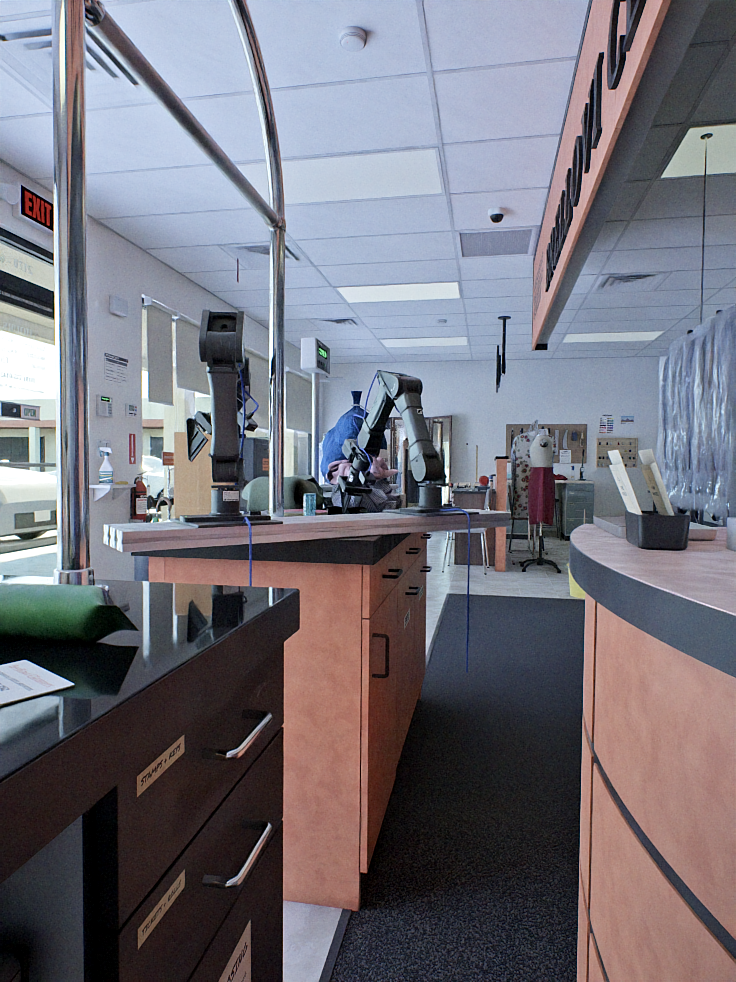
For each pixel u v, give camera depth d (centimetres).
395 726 193.0
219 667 58.9
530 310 675.7
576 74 261.3
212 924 61.1
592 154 215.7
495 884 159.9
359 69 268.7
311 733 150.3
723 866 59.6
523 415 982.9
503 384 986.7
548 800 200.6
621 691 82.8
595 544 103.1
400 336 816.2
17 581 87.1
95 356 439.9
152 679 47.8
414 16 236.9
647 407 949.0
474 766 223.0
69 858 44.5
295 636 150.1
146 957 49.1
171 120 309.7
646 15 141.8
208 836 59.8
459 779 213.6
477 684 307.5
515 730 254.0
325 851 150.7
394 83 278.2
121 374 471.0
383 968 132.8
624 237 460.4
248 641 66.0
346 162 350.1
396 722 195.1
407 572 216.2
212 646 57.4
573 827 185.6
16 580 87.8
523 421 983.2
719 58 259.4
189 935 56.3
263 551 144.0
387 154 340.7
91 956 45.2
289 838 152.3
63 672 49.2
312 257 510.8
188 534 123.3
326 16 237.3
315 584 148.7
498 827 185.3
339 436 254.7
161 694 48.4
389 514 163.6
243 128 316.4
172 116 103.5
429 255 503.4
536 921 147.0
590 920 100.1
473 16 236.5
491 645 375.4
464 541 685.0
